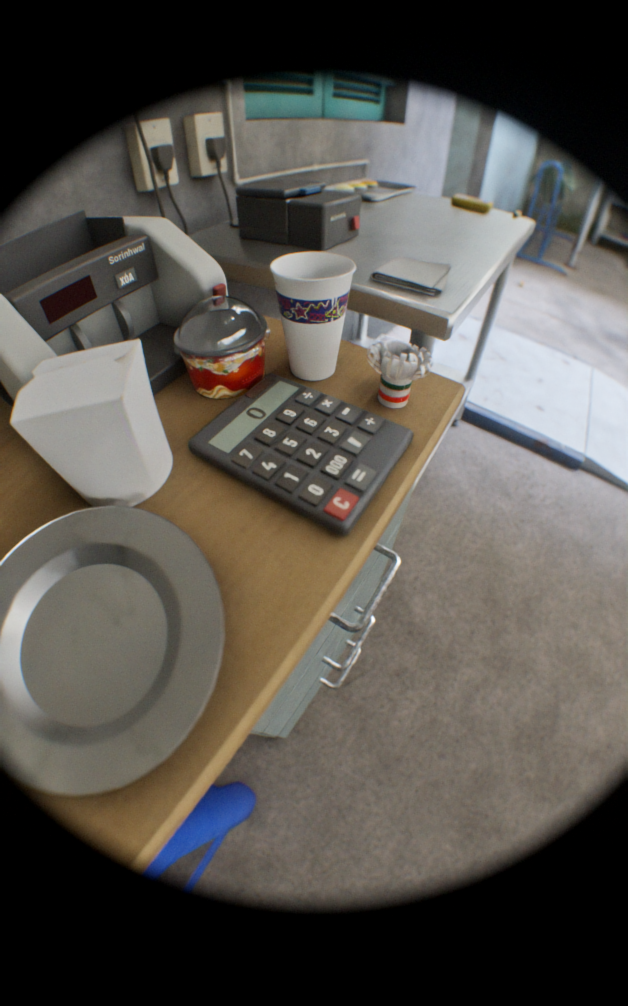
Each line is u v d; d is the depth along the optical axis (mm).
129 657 215
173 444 337
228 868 605
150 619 232
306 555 269
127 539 256
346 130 844
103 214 491
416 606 1006
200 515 289
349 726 815
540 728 785
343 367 412
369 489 286
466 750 768
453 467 1321
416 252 545
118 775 159
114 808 162
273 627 236
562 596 1008
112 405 219
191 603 227
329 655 613
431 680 880
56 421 217
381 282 452
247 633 233
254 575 259
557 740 761
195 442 316
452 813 679
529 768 727
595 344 1994
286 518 288
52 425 218
